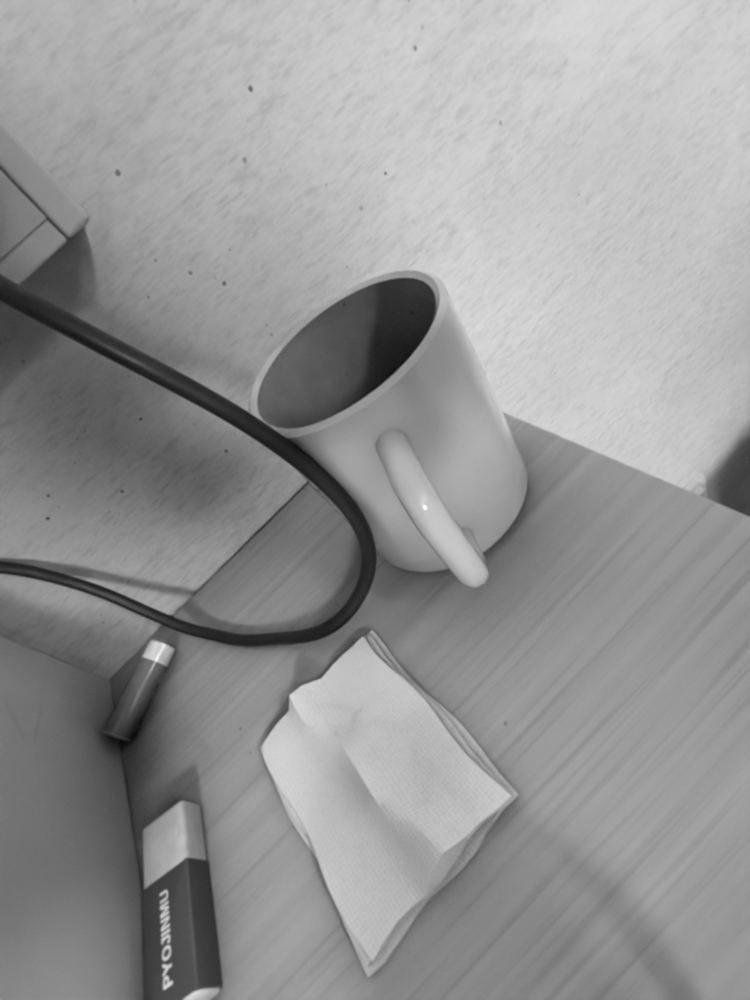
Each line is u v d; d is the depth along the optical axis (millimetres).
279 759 194
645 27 294
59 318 125
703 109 344
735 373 520
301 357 205
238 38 205
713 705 139
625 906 125
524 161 293
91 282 216
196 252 231
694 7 305
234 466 287
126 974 168
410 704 180
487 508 189
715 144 364
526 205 307
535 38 265
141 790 229
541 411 395
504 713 167
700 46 320
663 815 131
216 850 192
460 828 148
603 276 365
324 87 227
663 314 419
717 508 169
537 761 154
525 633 179
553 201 315
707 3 308
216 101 210
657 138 335
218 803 204
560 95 286
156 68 196
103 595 258
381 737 177
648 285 394
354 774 167
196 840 193
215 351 254
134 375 240
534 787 150
